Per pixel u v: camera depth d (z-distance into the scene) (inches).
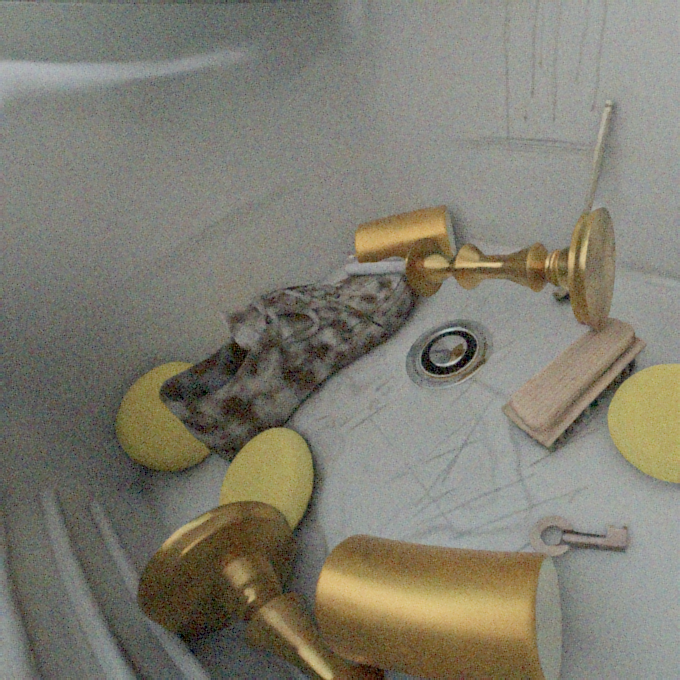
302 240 9.42
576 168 11.88
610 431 8.57
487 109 10.54
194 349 4.94
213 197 4.83
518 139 11.31
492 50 8.97
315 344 7.33
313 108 7.73
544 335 11.29
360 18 7.30
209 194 4.65
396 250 10.96
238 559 2.46
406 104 10.37
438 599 3.47
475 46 8.84
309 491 5.22
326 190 10.01
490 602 3.69
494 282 12.92
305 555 4.35
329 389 7.82
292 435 5.78
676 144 10.82
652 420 8.63
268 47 4.60
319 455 6.30
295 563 4.09
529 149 11.55
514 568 4.40
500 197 13.08
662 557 6.86
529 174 12.25
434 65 9.26
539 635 3.68
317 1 5.32
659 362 11.23
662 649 5.32
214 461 4.46
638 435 8.25
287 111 6.60
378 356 9.23
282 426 6.30
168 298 3.86
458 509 6.67
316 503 5.38
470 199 13.30
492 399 9.12
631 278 14.39
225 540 2.31
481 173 12.41
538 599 4.10
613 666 4.90
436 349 9.84
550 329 11.53
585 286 7.57
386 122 10.91
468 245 8.81
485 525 6.58
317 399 7.43
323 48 6.76
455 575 3.94
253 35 3.88
